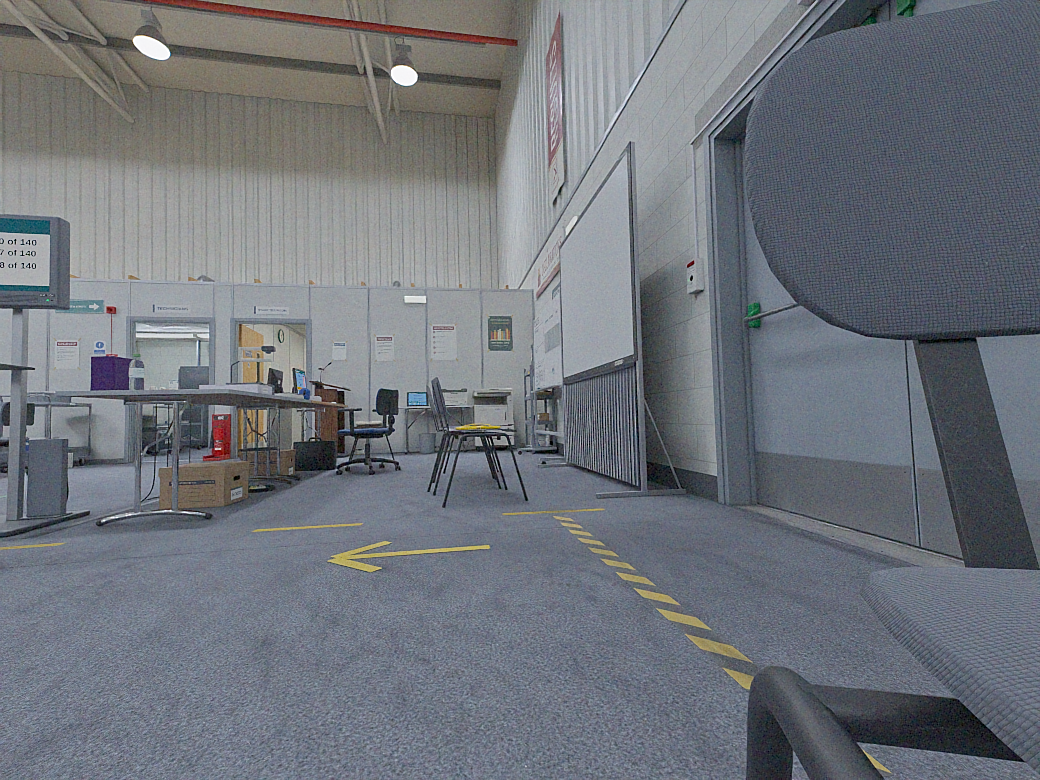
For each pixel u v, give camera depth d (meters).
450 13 9.924
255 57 10.935
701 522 2.239
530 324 8.033
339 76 11.635
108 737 0.819
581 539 1.979
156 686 0.968
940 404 0.258
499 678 0.949
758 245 2.594
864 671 0.955
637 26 3.844
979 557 0.237
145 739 0.809
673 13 3.159
